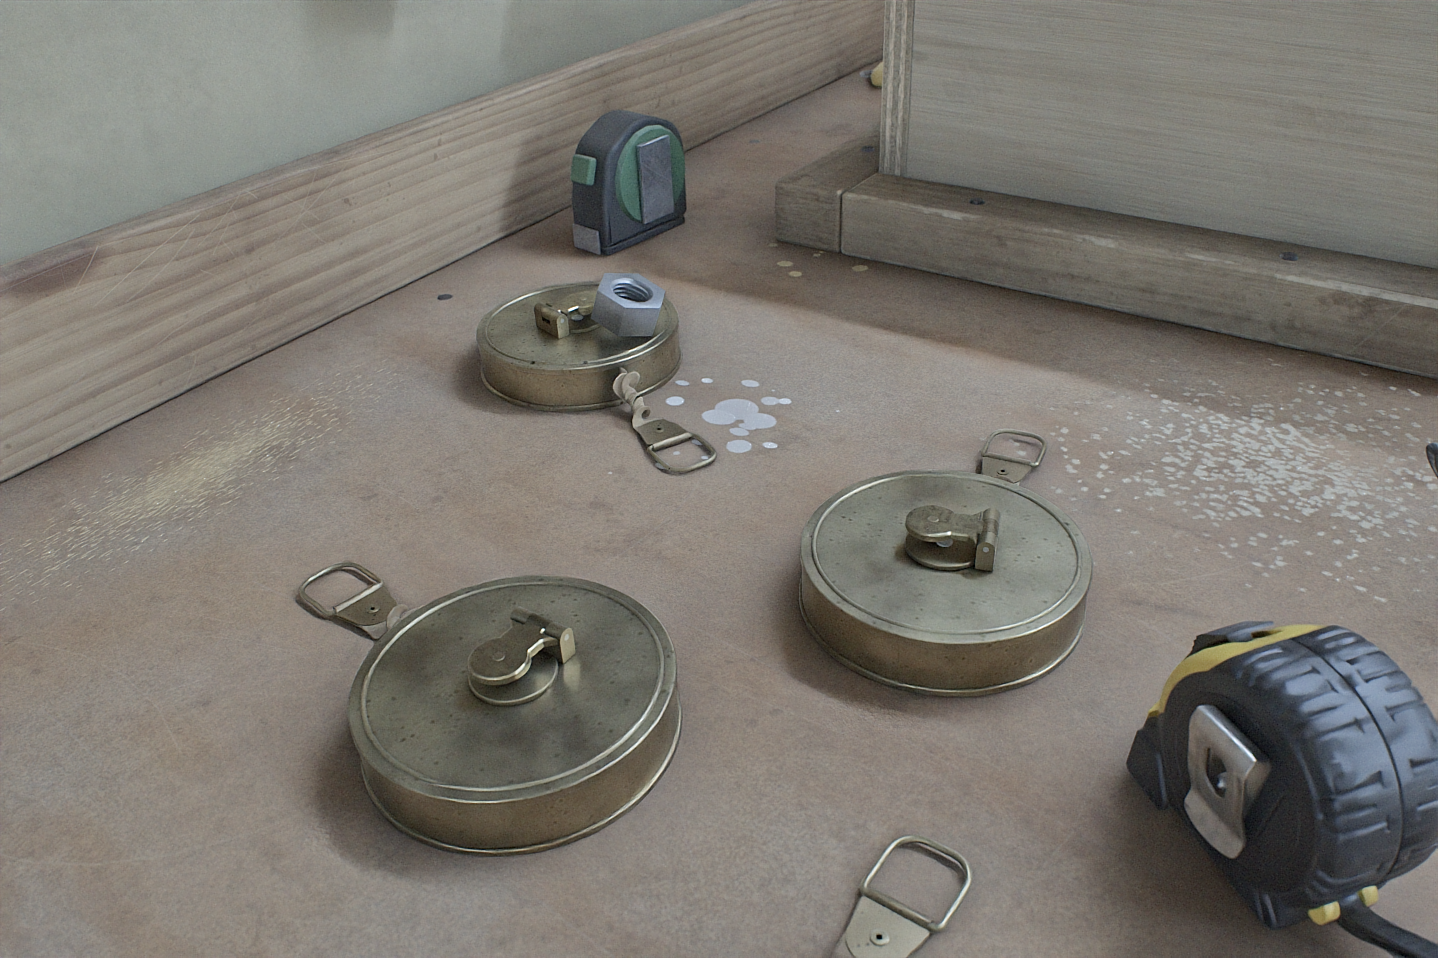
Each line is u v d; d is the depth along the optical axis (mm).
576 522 453
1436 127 517
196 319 550
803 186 669
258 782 343
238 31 578
